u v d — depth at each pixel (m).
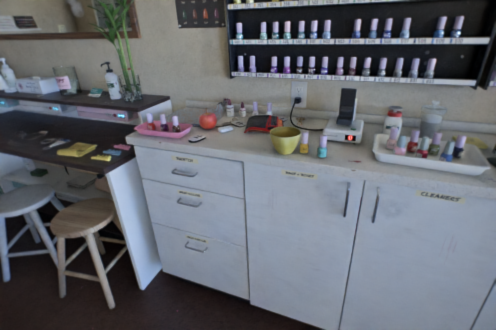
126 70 1.296
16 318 1.355
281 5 1.031
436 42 0.909
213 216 1.133
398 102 1.091
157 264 1.568
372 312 1.032
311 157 0.874
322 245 0.986
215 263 1.256
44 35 1.595
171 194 1.170
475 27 0.911
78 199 1.789
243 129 1.122
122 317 1.345
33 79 1.632
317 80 1.169
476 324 0.893
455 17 0.919
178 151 1.017
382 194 0.825
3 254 1.510
